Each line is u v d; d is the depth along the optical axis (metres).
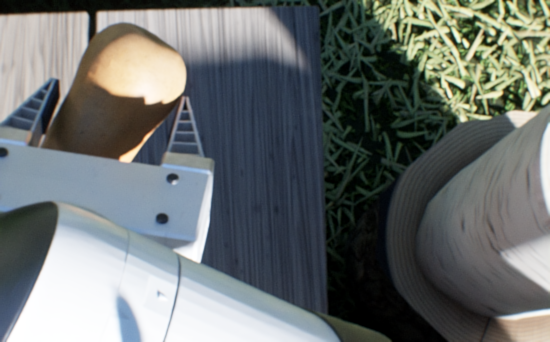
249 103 0.852
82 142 0.606
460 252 0.819
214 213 0.841
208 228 0.840
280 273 0.835
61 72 0.855
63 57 0.857
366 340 0.404
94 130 0.604
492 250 0.729
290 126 0.850
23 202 0.533
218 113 0.851
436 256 0.905
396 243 0.996
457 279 0.891
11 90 0.853
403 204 1.002
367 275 1.141
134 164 0.559
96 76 0.600
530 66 1.422
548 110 0.644
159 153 0.847
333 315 1.416
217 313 0.374
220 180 0.844
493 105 1.452
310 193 0.843
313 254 0.837
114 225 0.389
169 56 0.607
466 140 1.012
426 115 1.411
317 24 0.861
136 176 0.553
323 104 1.417
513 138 0.727
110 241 0.374
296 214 0.841
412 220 0.999
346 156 1.443
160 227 0.530
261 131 0.849
